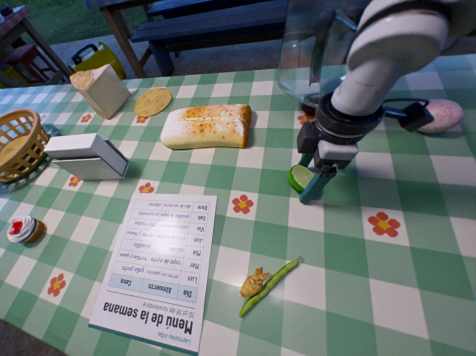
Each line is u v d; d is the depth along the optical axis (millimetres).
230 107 474
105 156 445
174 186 457
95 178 515
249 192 406
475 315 251
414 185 340
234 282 333
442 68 442
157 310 338
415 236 305
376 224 325
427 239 300
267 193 396
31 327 377
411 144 375
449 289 268
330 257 318
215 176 444
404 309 269
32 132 561
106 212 467
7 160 522
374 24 154
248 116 470
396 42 148
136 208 451
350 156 241
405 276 285
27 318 387
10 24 1818
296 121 466
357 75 184
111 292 372
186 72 2024
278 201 382
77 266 416
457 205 312
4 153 639
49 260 440
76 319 364
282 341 282
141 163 518
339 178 376
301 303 298
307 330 282
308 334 279
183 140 477
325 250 324
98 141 425
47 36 3831
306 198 345
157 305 342
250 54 1913
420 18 137
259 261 339
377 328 266
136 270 381
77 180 544
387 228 319
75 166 465
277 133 462
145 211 441
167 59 1954
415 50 150
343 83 210
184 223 405
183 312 328
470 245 285
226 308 317
